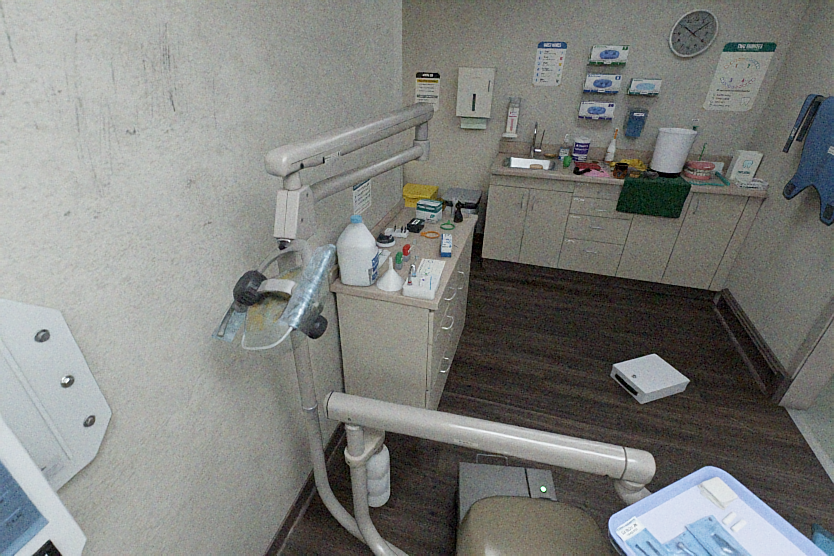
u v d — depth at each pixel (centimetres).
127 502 87.0
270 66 108.9
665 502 87.2
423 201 218.8
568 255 325.3
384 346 170.4
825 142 204.3
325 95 138.0
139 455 88.0
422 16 323.0
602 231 308.7
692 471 188.7
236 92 98.5
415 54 337.4
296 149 75.8
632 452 92.7
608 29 293.2
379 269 173.3
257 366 124.6
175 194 86.2
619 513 83.2
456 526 164.0
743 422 213.7
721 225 283.5
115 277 76.3
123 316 79.1
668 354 259.5
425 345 163.6
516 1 300.9
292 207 78.4
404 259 179.4
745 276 275.8
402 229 203.1
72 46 63.9
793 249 232.3
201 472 107.9
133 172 76.5
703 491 89.1
